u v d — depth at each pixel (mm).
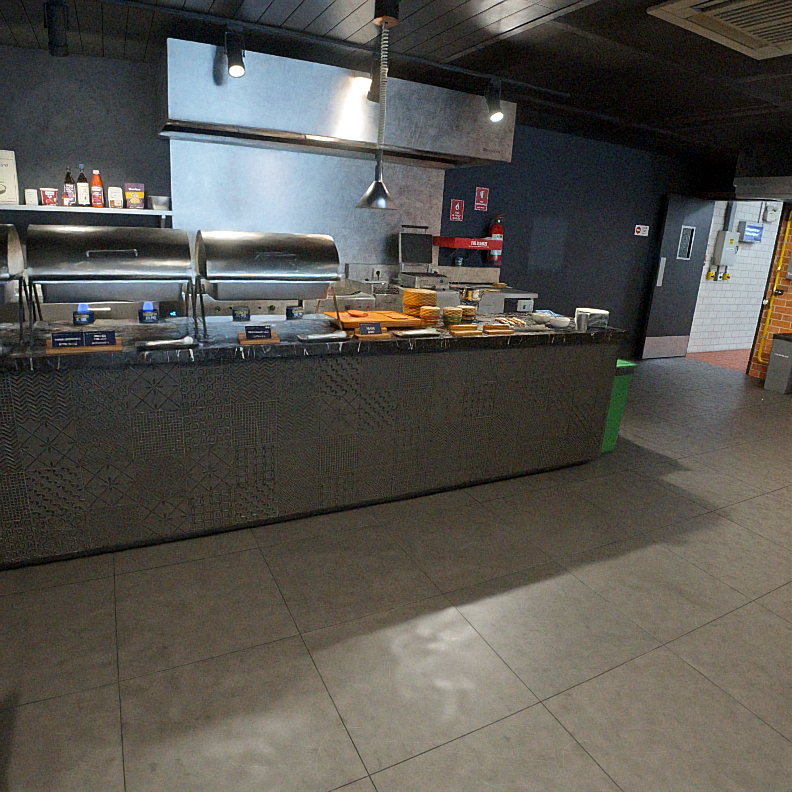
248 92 3286
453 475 3010
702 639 1998
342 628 1971
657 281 6659
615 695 1728
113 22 2983
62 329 2377
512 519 2818
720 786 1416
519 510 2916
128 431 2158
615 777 1443
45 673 1654
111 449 2146
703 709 1677
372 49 3297
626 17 2804
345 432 2620
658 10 2362
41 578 2100
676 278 6812
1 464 1974
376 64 3303
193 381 2222
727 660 1893
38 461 2032
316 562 2355
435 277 4767
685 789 1408
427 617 2057
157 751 1437
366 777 1415
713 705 1694
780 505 3123
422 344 2642
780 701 1710
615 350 3327
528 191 5630
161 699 1606
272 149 4368
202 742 1478
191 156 4118
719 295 7624
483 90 4140
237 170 4301
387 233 5046
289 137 3989
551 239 5945
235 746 1476
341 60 3599
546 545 2594
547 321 3268
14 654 1713
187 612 1990
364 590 2191
